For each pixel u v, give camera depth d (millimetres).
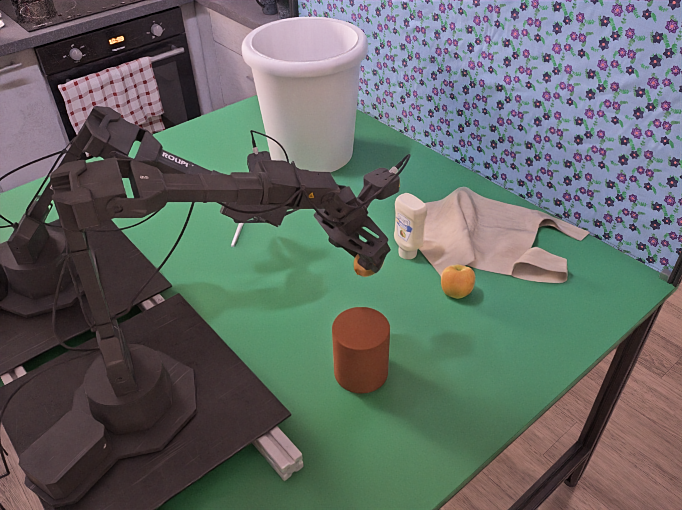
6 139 2354
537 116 1386
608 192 1330
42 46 2240
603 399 1567
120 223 1493
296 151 1574
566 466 1644
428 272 1337
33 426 1014
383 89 1757
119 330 952
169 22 2502
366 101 1842
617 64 1185
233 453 969
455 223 1389
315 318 1244
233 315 1255
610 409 1563
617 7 1135
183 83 2685
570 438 1955
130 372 932
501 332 1204
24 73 2277
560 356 1155
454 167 1640
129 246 1355
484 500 1809
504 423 1050
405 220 1301
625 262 1345
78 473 916
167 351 1128
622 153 1262
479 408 1074
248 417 1018
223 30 2484
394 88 1718
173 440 988
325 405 1087
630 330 1207
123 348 952
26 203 1566
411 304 1266
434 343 1187
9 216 1526
